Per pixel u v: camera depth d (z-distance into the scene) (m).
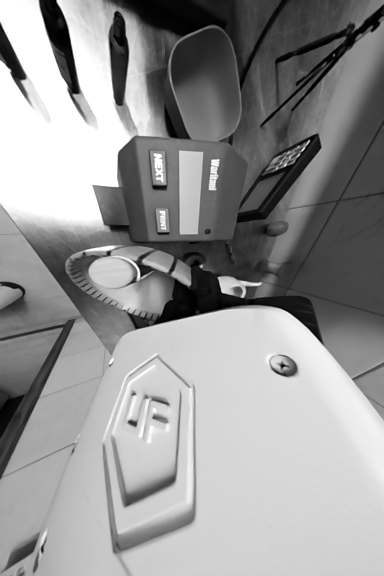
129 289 0.216
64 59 0.122
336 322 0.352
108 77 0.155
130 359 0.062
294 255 0.390
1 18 0.119
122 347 0.076
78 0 0.127
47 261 0.229
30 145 0.160
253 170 0.275
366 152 0.242
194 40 0.142
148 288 0.220
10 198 0.177
